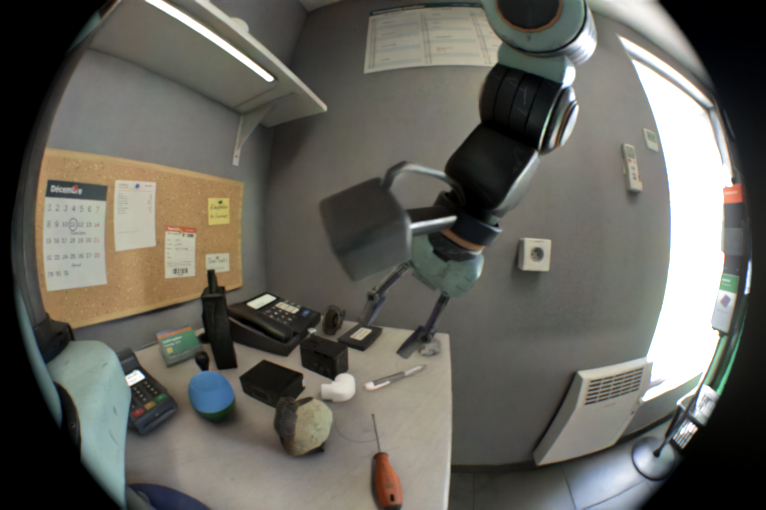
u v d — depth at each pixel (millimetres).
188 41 174
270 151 679
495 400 511
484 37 446
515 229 487
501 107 82
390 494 110
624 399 281
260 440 169
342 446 187
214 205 475
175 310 365
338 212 61
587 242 423
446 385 317
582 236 428
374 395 295
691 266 882
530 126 76
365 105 577
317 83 621
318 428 181
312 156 634
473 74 480
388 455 167
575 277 439
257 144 612
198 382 177
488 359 518
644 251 345
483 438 520
